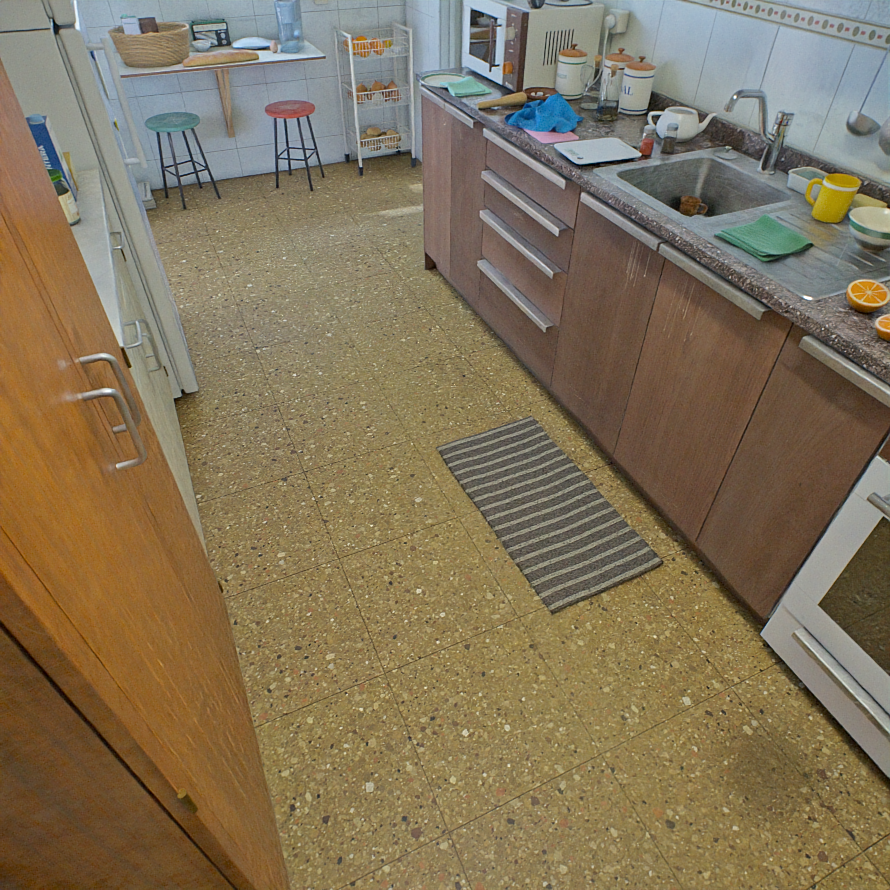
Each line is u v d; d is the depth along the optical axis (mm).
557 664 1671
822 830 1391
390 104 4257
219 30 3554
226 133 3955
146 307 2149
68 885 614
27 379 507
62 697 439
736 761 1495
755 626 1757
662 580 1866
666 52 2160
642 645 1713
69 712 451
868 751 1451
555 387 2330
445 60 3696
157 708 605
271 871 1026
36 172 822
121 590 604
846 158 1703
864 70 1601
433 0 3568
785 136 1738
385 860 1344
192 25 3486
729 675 1652
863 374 1181
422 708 1583
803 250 1474
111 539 626
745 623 1764
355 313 2931
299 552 1932
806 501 1421
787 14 1740
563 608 1795
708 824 1398
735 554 1685
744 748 1517
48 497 470
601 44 2437
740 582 1698
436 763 1488
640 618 1773
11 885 569
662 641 1722
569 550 1938
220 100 3823
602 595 1827
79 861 593
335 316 2911
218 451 2254
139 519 806
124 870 644
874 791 1449
